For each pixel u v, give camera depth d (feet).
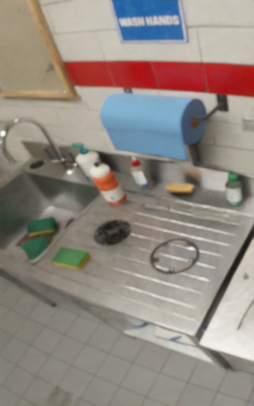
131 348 5.039
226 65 2.371
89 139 3.721
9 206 4.152
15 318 5.388
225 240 3.206
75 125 3.564
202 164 3.501
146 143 2.629
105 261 3.039
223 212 3.249
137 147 2.710
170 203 3.624
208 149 3.265
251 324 2.506
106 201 3.683
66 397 4.369
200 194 3.713
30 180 4.347
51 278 2.883
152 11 2.098
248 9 1.932
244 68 2.351
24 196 4.365
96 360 4.861
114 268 2.975
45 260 3.051
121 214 3.515
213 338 2.423
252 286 2.768
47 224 4.445
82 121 3.464
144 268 2.973
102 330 5.274
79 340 5.120
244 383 4.607
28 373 4.613
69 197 4.412
